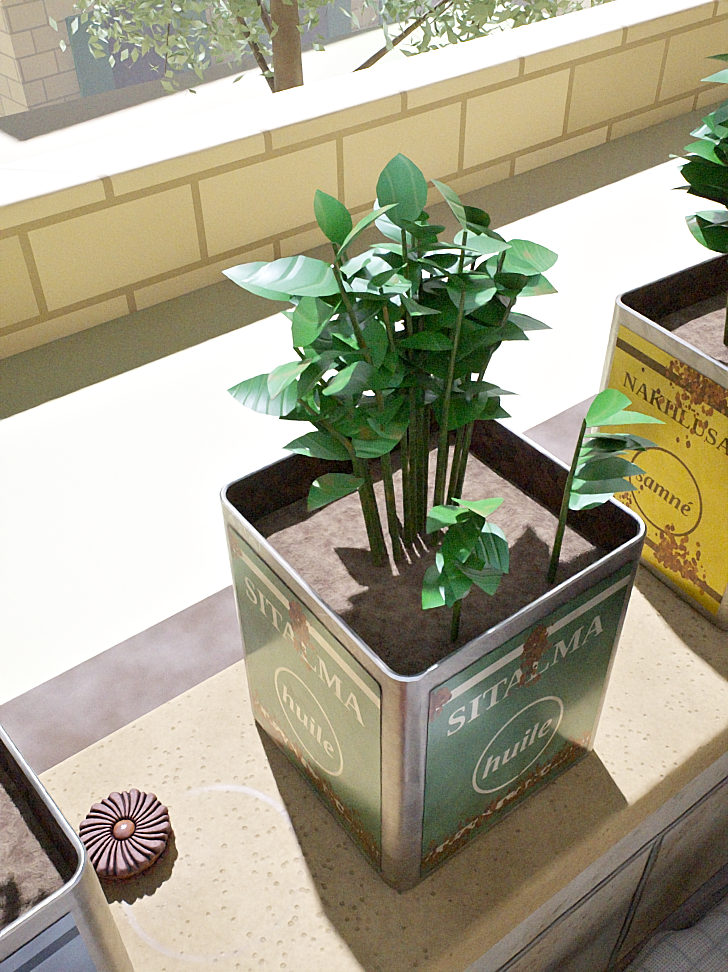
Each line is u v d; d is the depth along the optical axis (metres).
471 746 0.443
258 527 0.486
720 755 0.593
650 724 0.573
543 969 0.649
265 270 0.358
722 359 0.589
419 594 0.446
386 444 0.408
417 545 0.473
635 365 0.596
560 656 0.450
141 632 1.878
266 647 0.495
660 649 0.615
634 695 0.589
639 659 0.609
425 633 0.429
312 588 0.416
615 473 0.402
